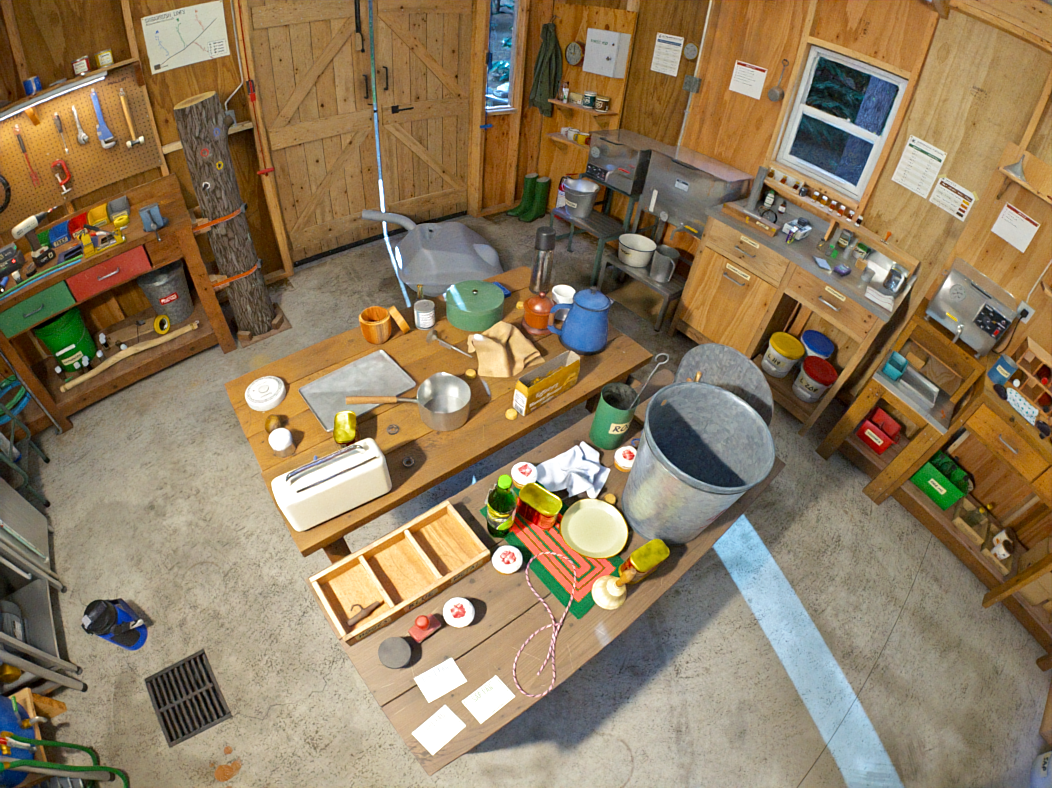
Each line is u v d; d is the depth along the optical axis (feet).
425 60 8.713
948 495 5.749
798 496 6.687
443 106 9.832
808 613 5.326
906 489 6.231
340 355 4.726
